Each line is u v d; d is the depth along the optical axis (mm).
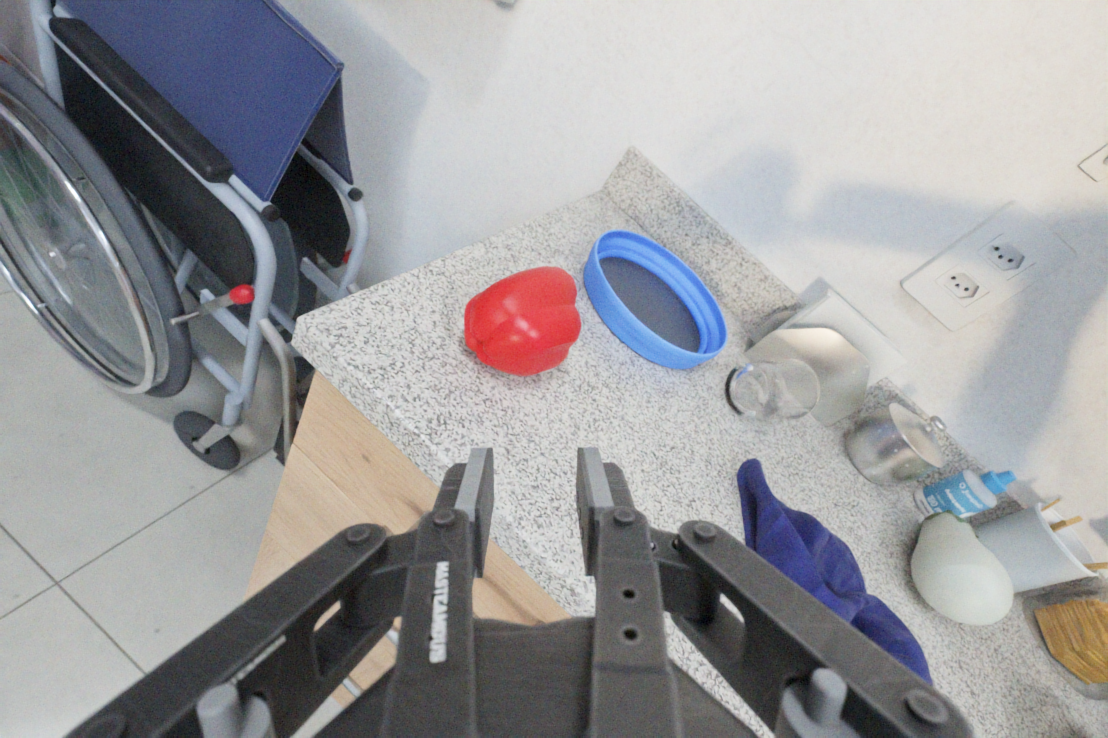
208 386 1123
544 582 311
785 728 81
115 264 702
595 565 124
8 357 959
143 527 915
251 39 588
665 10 562
